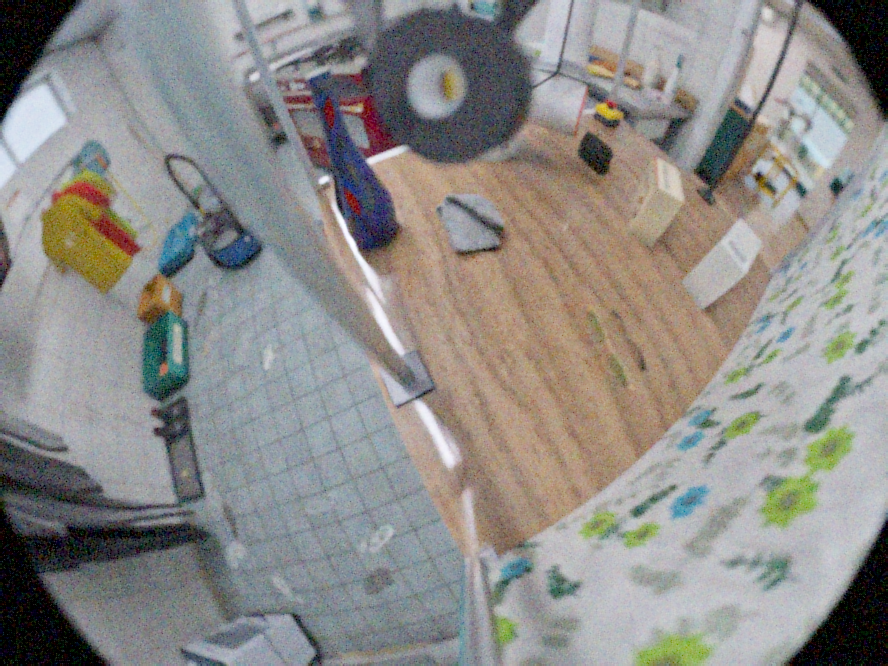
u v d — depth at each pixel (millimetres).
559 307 402
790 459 68
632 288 408
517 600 153
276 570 798
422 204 510
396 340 396
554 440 322
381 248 469
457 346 386
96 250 605
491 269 437
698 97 637
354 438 1096
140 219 1312
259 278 1508
